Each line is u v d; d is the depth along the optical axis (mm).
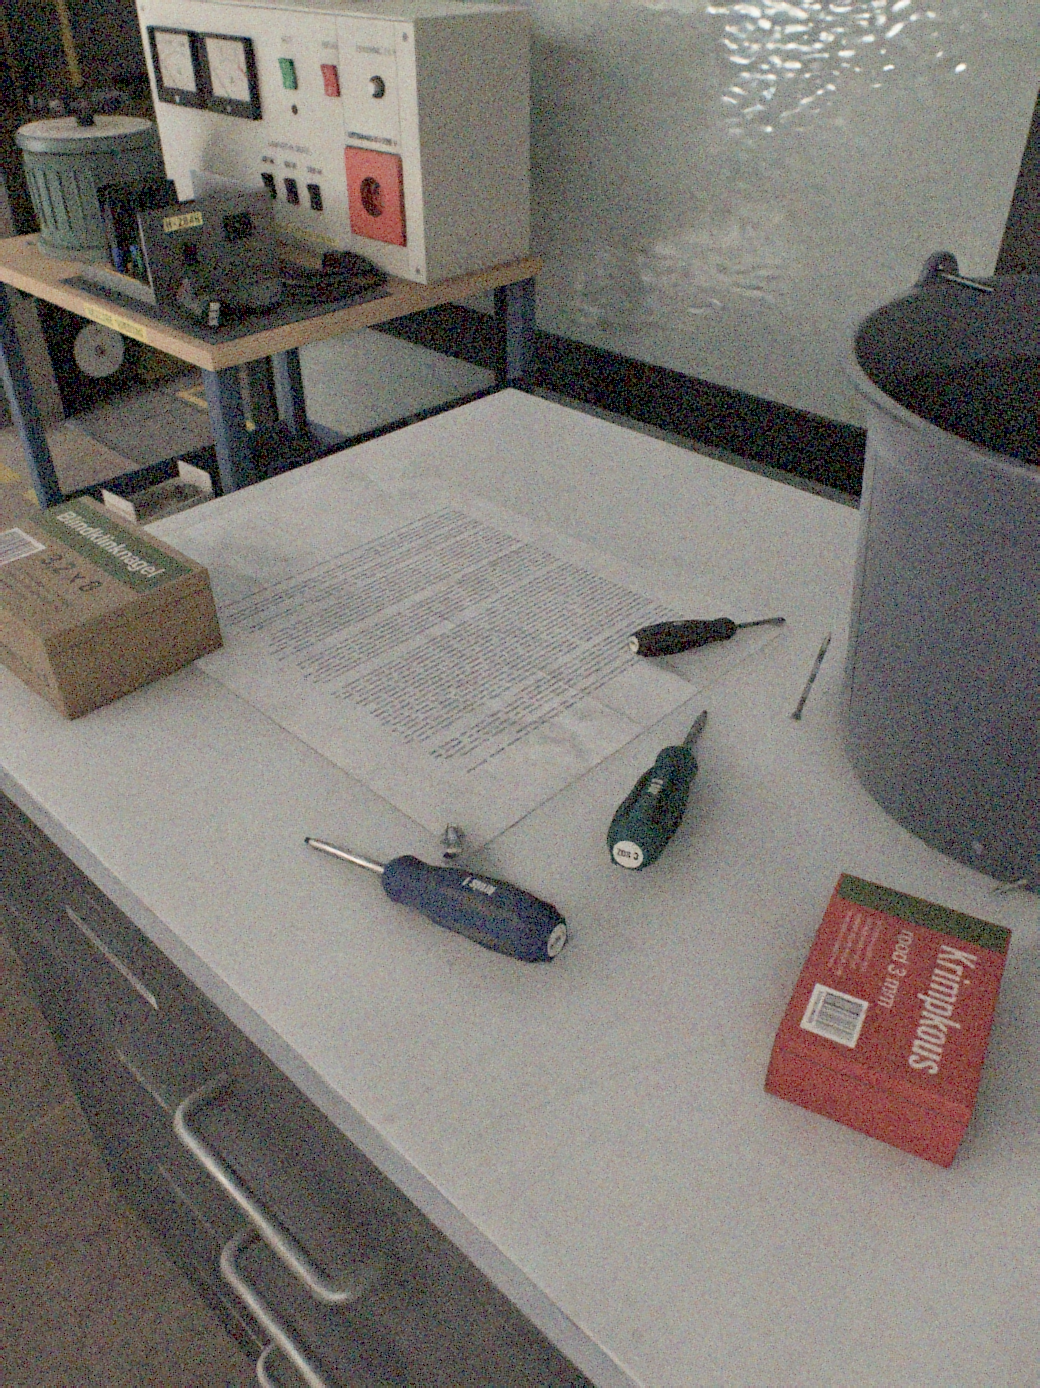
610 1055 469
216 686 687
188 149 1313
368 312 1066
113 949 676
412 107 1033
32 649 641
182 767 623
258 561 814
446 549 829
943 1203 416
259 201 1097
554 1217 411
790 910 535
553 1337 399
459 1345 525
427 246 1105
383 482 923
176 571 680
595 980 501
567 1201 416
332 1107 466
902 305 583
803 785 611
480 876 510
